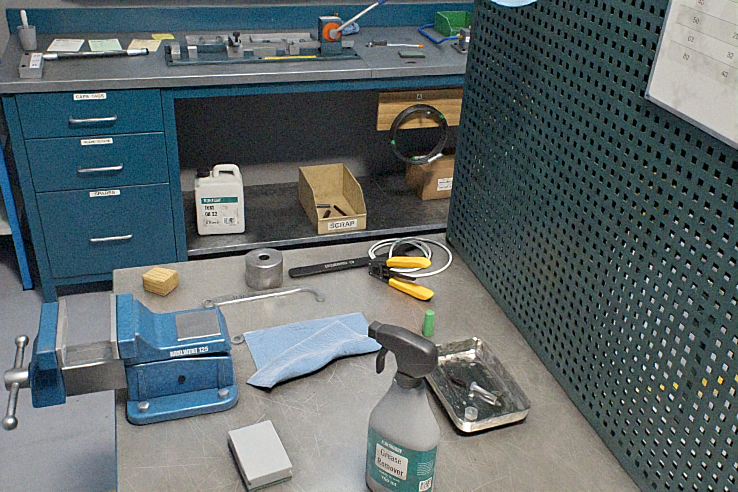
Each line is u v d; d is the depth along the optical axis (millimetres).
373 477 1032
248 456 1062
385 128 3025
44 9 2848
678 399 978
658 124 956
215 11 3032
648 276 1008
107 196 2698
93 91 2499
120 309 1143
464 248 1594
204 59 2686
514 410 1193
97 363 1127
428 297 1450
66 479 2173
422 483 995
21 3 2835
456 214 1616
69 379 1125
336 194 3414
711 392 918
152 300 1419
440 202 3413
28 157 2546
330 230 3109
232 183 2950
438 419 1183
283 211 3258
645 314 1024
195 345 1139
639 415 1063
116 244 2803
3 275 3049
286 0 3115
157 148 2662
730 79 829
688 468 976
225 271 1519
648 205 992
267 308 1416
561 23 1145
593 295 1140
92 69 2558
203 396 1174
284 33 3009
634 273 1037
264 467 1046
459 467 1099
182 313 1198
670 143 938
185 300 1424
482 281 1523
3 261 3137
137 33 2964
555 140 1196
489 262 1482
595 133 1089
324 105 3402
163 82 2540
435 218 3276
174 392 1171
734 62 821
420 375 924
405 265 1453
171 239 2860
